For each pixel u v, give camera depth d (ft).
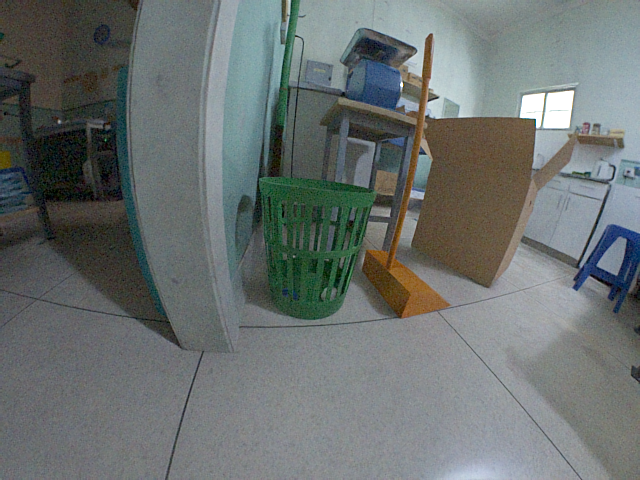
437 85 6.481
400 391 0.876
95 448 0.296
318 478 0.475
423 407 0.777
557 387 0.697
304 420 0.708
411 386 0.903
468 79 6.481
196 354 0.920
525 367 0.917
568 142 1.056
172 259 0.696
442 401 0.798
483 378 0.901
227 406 0.699
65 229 1.919
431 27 5.255
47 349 0.502
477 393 0.811
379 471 0.503
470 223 2.206
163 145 0.522
